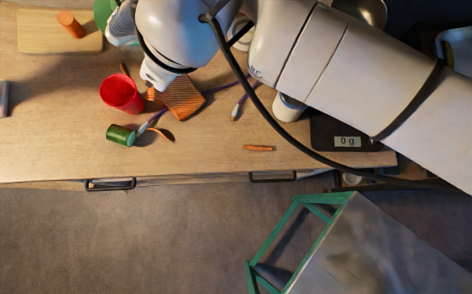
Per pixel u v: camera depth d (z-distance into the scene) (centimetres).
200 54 20.9
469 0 172.9
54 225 143.3
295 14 18.2
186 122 64.4
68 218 144.0
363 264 70.0
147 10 19.1
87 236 142.5
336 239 71.0
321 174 151.1
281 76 19.8
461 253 144.7
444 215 148.1
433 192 150.4
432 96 17.1
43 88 65.3
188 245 142.4
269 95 66.1
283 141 63.9
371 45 17.8
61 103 64.7
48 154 62.3
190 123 64.3
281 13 18.3
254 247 142.8
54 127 63.5
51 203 145.4
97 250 141.2
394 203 148.8
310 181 150.2
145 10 19.2
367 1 66.1
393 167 99.8
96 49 66.0
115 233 143.0
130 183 133.3
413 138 18.5
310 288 68.6
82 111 64.4
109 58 67.1
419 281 69.5
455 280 69.9
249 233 144.1
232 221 145.1
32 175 61.3
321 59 18.2
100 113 64.4
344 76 18.2
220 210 146.1
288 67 19.1
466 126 16.9
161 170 62.0
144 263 140.4
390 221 72.2
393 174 99.4
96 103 64.8
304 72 18.9
